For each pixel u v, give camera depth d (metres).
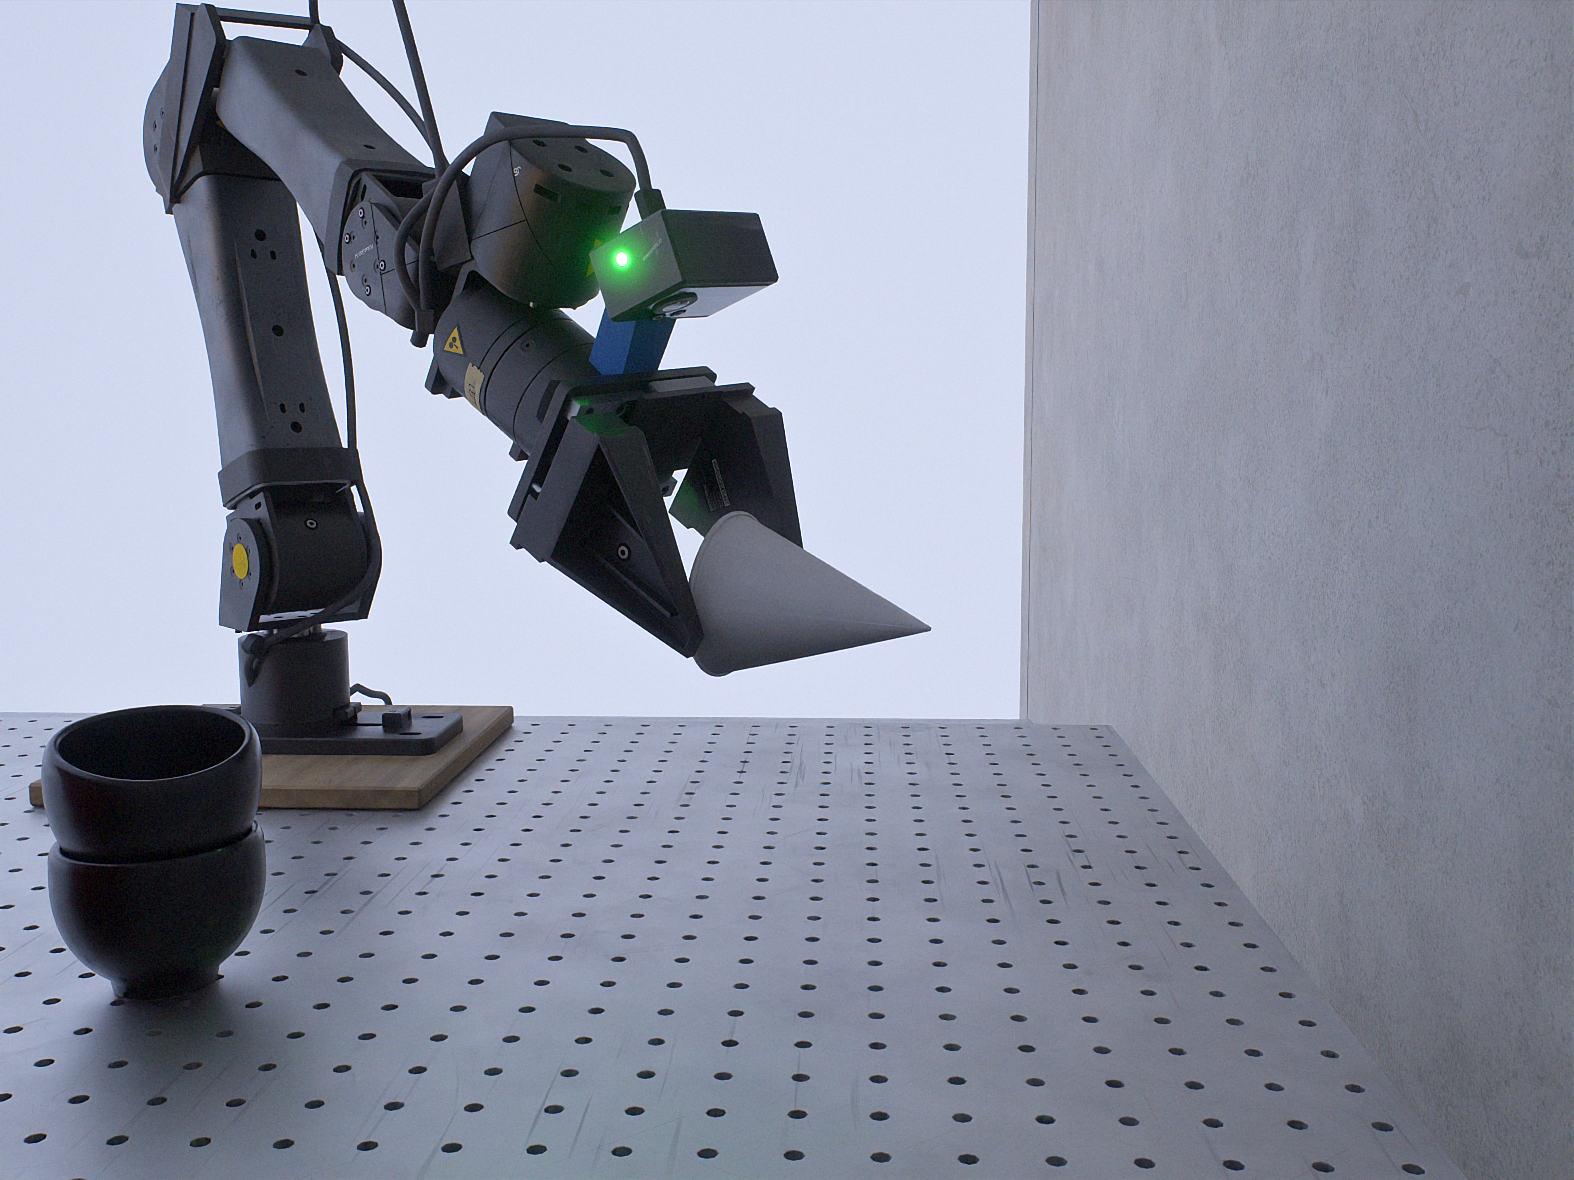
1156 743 1.601
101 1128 0.448
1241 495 1.255
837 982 0.559
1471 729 0.791
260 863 0.557
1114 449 1.858
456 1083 0.477
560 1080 0.479
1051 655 2.434
